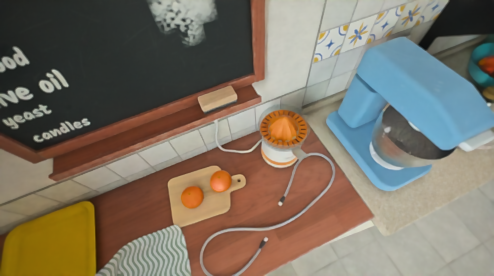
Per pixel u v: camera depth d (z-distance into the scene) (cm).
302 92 75.4
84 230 67.7
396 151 56.7
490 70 85.4
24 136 45.1
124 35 37.8
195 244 64.3
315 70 68.6
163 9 37.2
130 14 35.7
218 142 78.6
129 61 41.8
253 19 44.6
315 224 65.2
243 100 55.7
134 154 64.9
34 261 64.0
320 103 84.6
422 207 65.9
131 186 74.7
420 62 51.8
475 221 145.5
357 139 74.0
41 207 66.3
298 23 52.5
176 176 75.7
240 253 62.4
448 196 67.1
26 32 32.2
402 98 52.6
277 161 70.6
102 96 45.2
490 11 60.3
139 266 61.9
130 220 68.9
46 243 66.4
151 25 38.4
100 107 47.0
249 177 74.0
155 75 46.5
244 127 77.9
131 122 52.7
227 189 70.6
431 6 67.1
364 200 68.1
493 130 77.8
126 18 36.0
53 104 42.3
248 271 60.0
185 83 51.5
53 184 61.2
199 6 39.1
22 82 37.1
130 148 50.9
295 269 137.3
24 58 34.6
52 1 30.7
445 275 131.4
